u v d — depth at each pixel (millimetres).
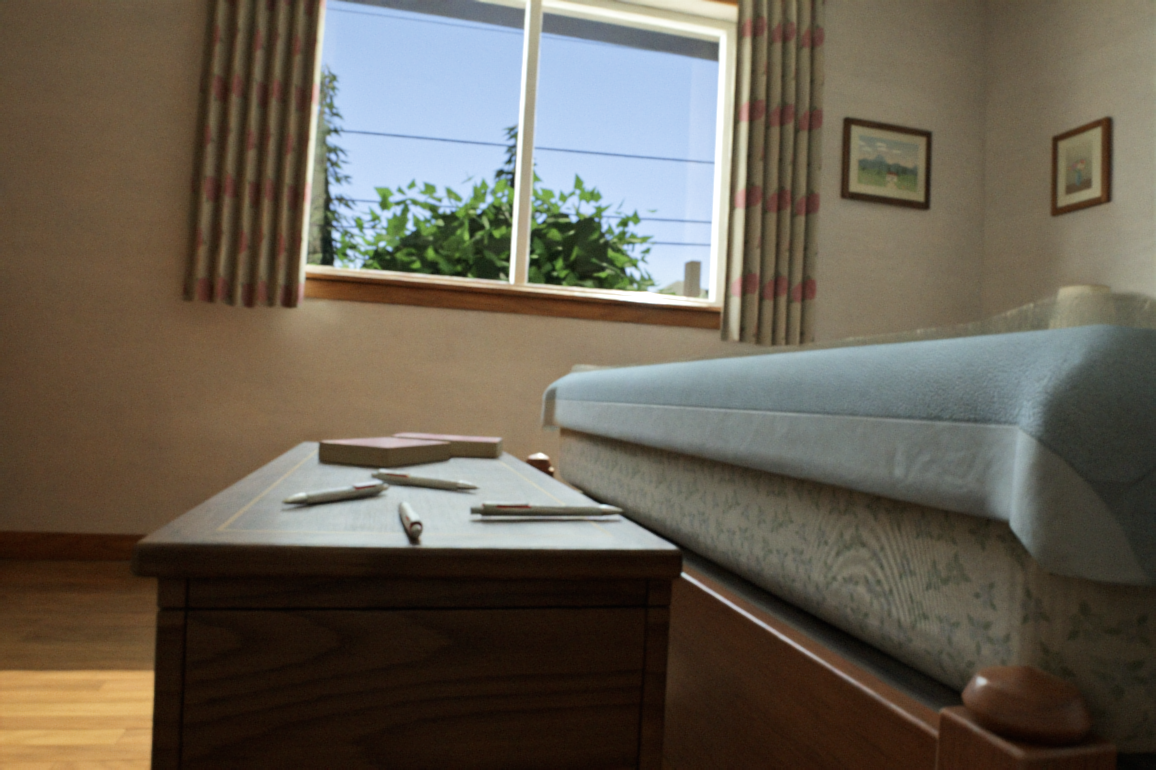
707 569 941
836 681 525
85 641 1623
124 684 1410
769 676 616
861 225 2992
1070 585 407
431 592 520
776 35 2807
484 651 528
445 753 521
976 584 467
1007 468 430
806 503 667
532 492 831
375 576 500
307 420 2499
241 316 2455
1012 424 428
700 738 738
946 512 497
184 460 2409
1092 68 2637
